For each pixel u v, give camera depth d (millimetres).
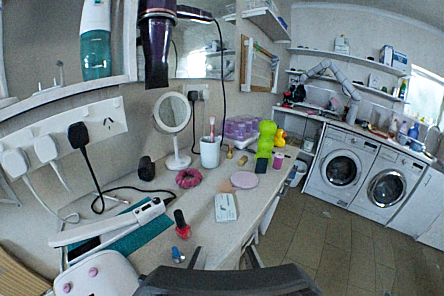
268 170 491
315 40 1149
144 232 261
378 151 808
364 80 981
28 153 103
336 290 535
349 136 970
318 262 770
